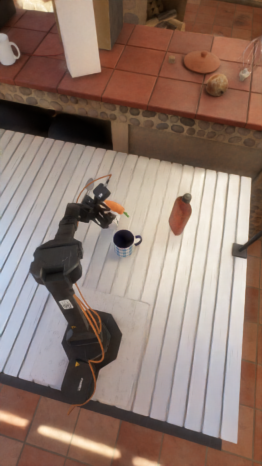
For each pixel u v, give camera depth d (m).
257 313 1.600
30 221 0.939
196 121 1.032
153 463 1.275
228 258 0.883
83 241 0.911
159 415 0.683
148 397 0.701
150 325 0.787
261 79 1.076
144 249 0.895
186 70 1.099
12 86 1.109
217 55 1.148
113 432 1.327
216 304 0.815
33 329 0.775
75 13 0.870
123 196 0.991
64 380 0.656
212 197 0.994
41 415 1.356
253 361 1.482
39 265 0.407
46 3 2.327
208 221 0.947
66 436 1.318
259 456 1.293
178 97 1.022
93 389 0.687
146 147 1.276
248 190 1.011
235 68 1.107
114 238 0.818
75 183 1.016
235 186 1.019
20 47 1.160
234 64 1.120
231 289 0.848
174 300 0.818
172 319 0.793
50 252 0.437
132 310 0.789
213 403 0.697
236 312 0.804
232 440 0.662
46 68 1.095
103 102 1.064
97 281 0.843
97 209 0.758
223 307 0.810
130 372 0.714
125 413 0.687
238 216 0.958
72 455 1.285
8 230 0.935
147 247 0.898
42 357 0.728
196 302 0.816
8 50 1.053
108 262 0.872
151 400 0.708
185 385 0.715
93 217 0.791
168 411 0.691
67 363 0.722
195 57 1.089
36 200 0.994
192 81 1.067
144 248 0.896
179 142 1.190
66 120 1.531
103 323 0.731
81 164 1.059
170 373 0.727
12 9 1.251
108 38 1.102
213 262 0.876
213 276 0.855
